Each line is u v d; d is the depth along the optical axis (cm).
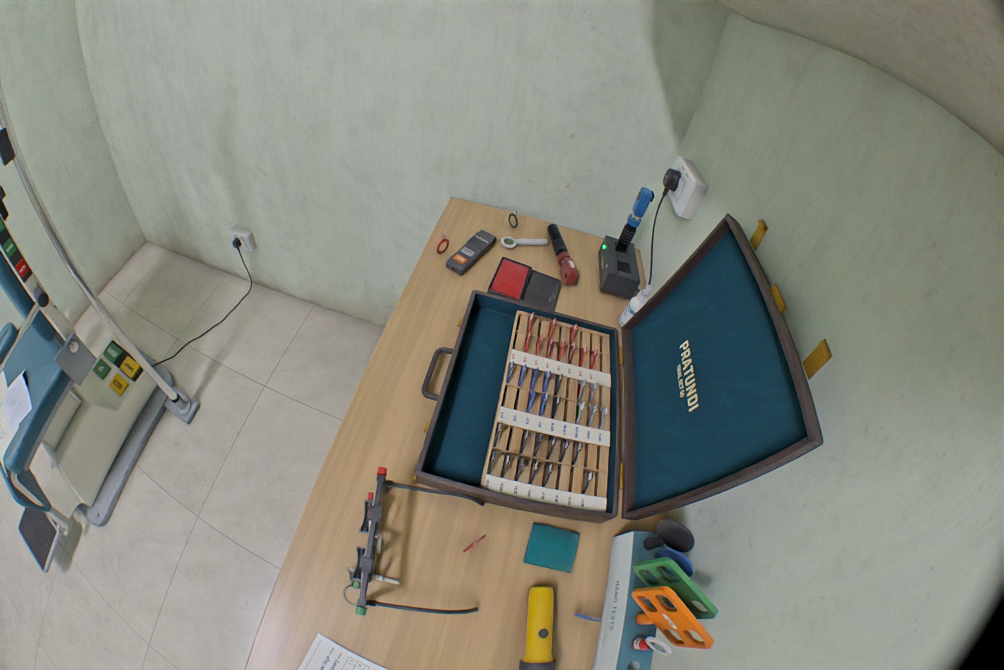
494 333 65.9
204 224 142.8
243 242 135.8
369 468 47.3
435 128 89.4
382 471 40.5
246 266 155.5
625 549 37.7
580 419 53.4
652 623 28.7
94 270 132.3
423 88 82.3
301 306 158.4
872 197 19.2
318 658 26.9
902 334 14.2
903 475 9.9
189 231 150.5
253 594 74.8
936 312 10.3
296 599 32.2
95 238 129.4
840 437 19.1
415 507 44.3
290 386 130.6
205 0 69.0
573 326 66.4
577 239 90.8
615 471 46.1
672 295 54.5
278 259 144.5
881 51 11.3
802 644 10.6
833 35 17.9
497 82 77.3
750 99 44.3
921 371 11.1
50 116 76.5
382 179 104.4
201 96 94.4
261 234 136.2
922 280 12.3
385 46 76.1
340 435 50.0
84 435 70.3
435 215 109.0
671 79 64.6
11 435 36.4
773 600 17.6
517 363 59.4
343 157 101.9
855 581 9.6
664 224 78.8
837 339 23.0
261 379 130.0
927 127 10.1
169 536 77.7
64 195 100.5
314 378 135.0
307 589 33.5
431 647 30.8
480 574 38.7
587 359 61.7
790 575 17.5
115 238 145.3
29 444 41.5
